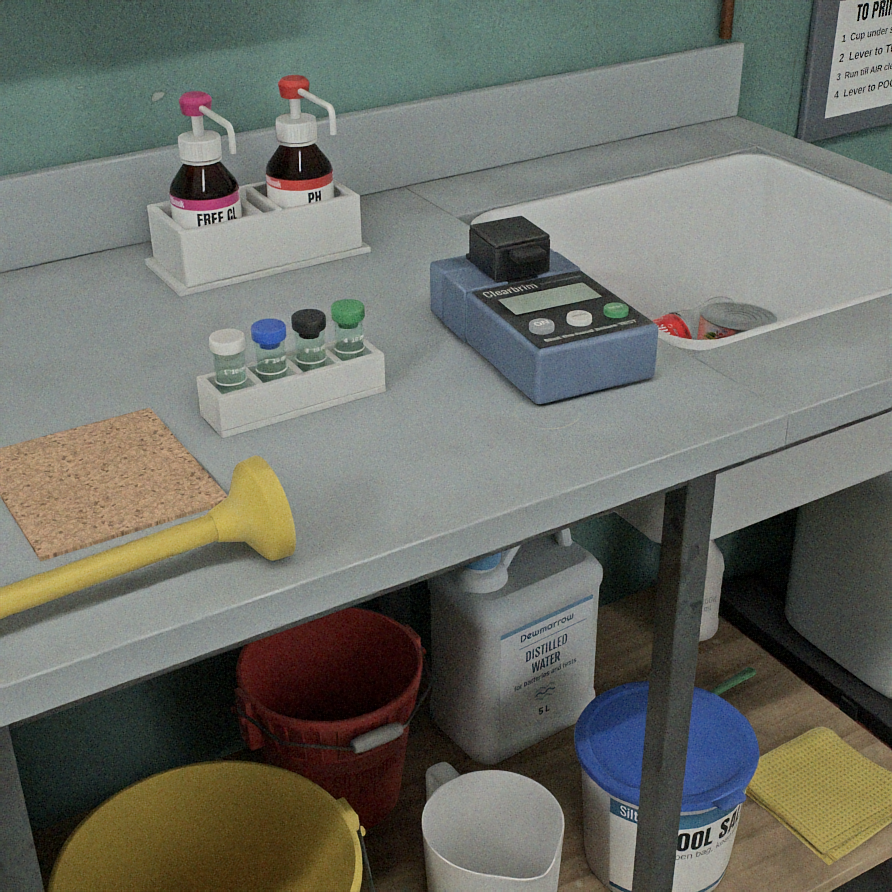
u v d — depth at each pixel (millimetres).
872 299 1265
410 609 1842
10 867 924
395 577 938
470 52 1519
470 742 1704
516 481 1000
